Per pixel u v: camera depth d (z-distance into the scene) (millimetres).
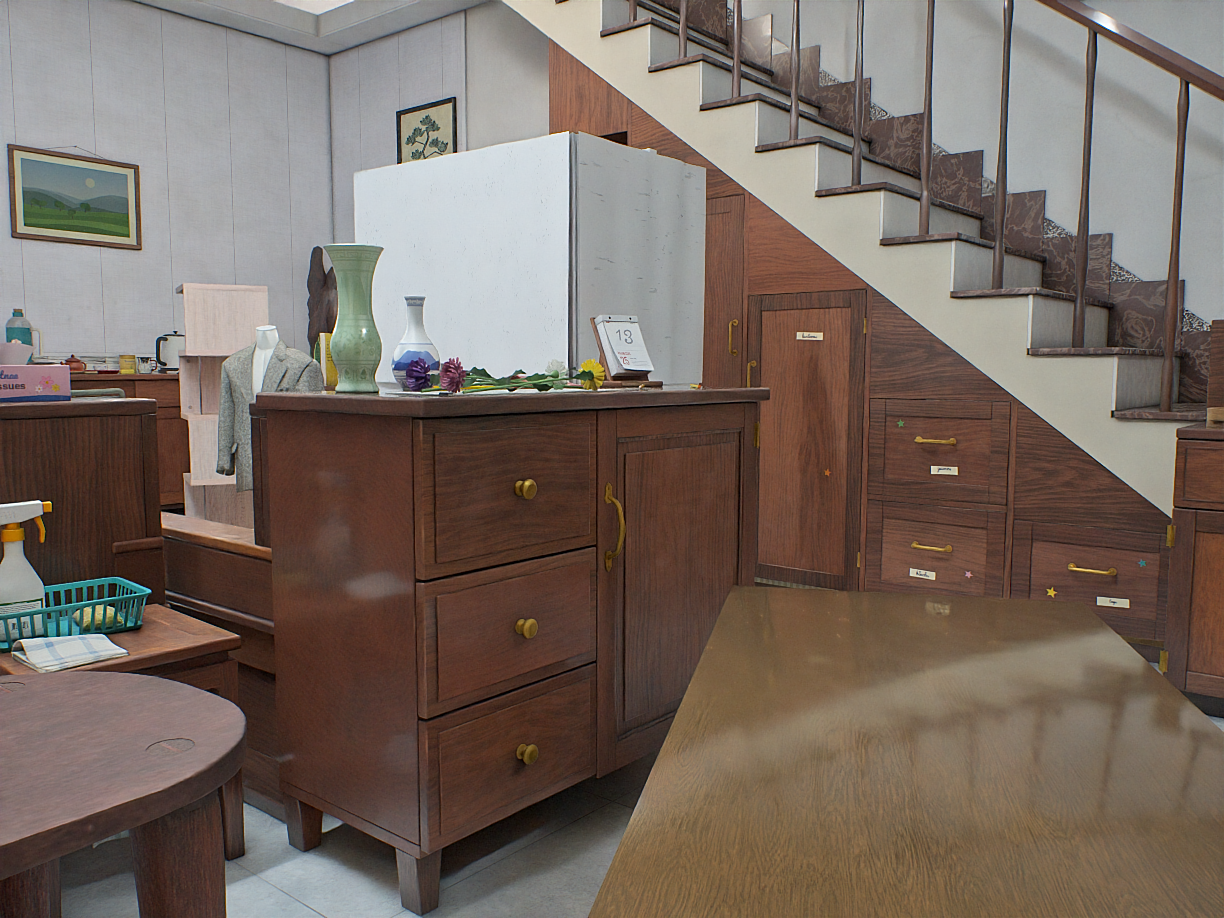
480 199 2743
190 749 1100
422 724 1470
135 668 1550
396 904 1561
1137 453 2799
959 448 3128
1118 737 1078
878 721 1126
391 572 1491
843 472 3391
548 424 1625
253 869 1668
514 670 1595
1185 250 3466
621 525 1733
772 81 4435
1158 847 832
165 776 1028
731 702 1189
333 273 6335
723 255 3634
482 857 1710
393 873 1656
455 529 1478
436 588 1463
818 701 1193
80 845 936
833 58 4252
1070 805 911
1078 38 3633
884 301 3246
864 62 4165
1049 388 2937
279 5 5935
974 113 3891
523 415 1579
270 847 1745
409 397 1417
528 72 5391
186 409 4727
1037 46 3725
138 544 1920
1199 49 3394
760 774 979
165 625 1738
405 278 2947
